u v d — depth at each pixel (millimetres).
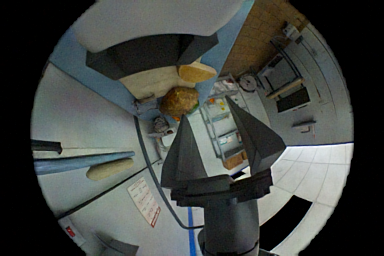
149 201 632
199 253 551
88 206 127
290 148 2234
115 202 304
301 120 1049
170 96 307
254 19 365
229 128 1998
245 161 1940
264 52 1044
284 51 701
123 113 762
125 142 681
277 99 1587
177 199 63
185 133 104
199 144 1922
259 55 1161
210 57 213
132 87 220
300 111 1024
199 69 219
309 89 621
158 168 1225
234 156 1577
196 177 98
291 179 1117
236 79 1963
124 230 215
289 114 1361
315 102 571
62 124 117
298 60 551
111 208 250
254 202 53
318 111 546
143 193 618
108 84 156
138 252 92
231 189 50
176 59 53
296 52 477
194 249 634
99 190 245
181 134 96
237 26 101
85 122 283
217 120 1812
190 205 63
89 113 321
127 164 352
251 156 71
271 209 854
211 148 1927
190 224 1216
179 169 75
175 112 358
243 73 1873
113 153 271
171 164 79
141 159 863
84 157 127
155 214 587
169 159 83
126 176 527
